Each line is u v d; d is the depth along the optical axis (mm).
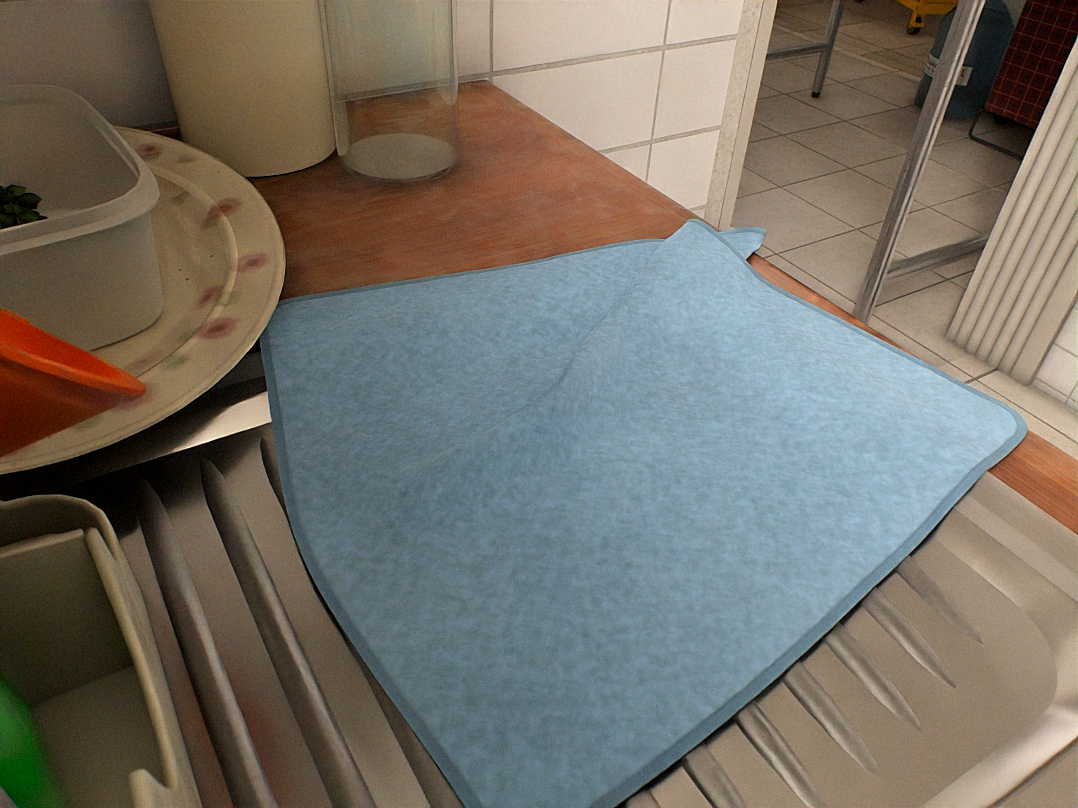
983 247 2022
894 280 1894
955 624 309
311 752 262
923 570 326
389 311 438
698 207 995
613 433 378
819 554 326
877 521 343
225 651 289
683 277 459
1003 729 277
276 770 257
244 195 509
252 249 461
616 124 856
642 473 358
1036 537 334
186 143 561
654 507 343
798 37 4069
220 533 330
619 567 318
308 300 451
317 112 574
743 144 971
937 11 4092
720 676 283
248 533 330
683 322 445
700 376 416
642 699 275
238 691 278
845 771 264
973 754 270
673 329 441
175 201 519
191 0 497
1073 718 276
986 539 333
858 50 3936
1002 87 2961
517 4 724
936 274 2307
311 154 583
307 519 333
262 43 520
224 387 390
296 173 580
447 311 437
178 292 442
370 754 262
